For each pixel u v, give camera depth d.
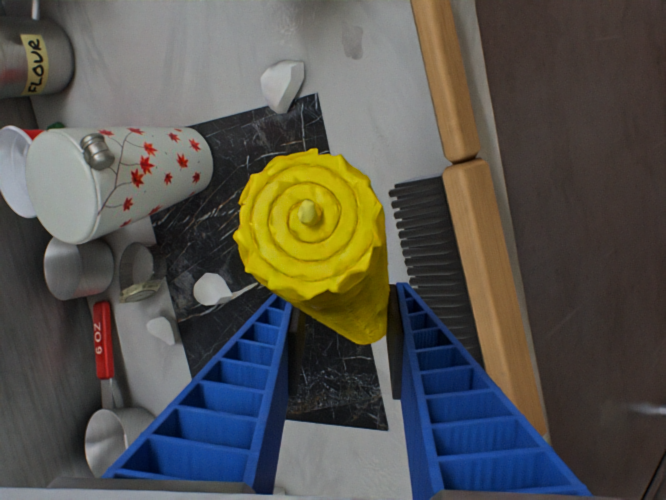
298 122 0.566
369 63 0.515
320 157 0.099
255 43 0.572
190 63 0.620
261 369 0.140
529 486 0.115
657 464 0.841
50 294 0.782
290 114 0.568
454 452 0.122
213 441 0.125
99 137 0.511
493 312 0.469
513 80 0.599
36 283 0.770
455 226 0.467
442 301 0.497
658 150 0.937
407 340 0.154
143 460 0.115
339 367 0.608
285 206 0.099
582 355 0.682
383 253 0.107
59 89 0.722
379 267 0.111
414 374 0.138
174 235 0.691
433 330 0.160
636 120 0.869
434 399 0.130
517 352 0.482
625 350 0.781
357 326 0.175
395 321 0.166
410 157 0.515
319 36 0.535
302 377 0.637
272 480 0.133
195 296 0.677
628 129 0.842
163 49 0.635
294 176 0.099
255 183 0.099
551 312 0.631
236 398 0.133
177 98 0.641
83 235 0.542
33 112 0.780
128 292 0.701
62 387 0.786
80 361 0.805
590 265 0.715
